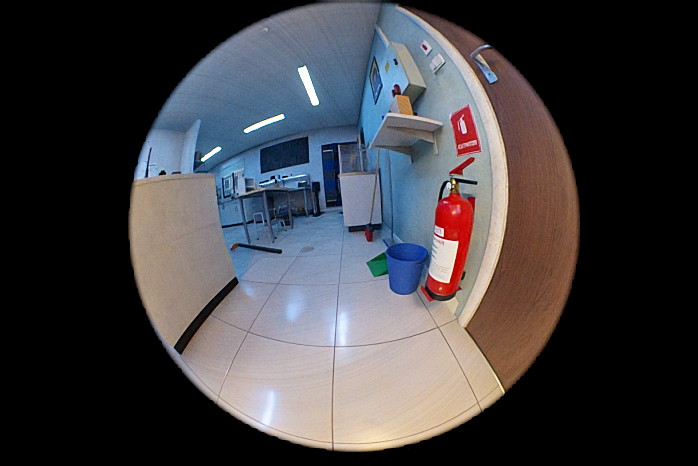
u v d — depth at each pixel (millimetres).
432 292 433
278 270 1013
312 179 3895
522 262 157
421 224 828
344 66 1102
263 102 1526
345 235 1815
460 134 342
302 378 241
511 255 205
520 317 102
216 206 615
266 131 2773
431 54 188
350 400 168
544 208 81
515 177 169
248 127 2181
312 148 3652
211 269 513
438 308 521
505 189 214
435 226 419
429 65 256
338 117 2954
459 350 259
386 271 895
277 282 848
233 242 1810
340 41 539
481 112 189
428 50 173
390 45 285
